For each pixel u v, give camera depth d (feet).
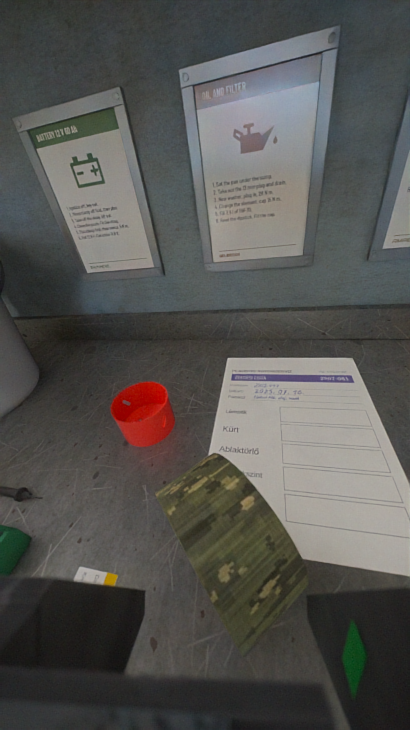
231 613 0.420
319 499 0.817
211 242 1.362
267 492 0.857
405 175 1.039
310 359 1.395
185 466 0.978
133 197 1.301
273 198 1.182
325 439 0.987
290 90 0.957
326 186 1.126
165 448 1.057
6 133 1.248
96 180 1.287
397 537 0.709
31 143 1.229
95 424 1.223
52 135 1.203
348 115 0.976
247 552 0.455
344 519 0.762
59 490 0.969
